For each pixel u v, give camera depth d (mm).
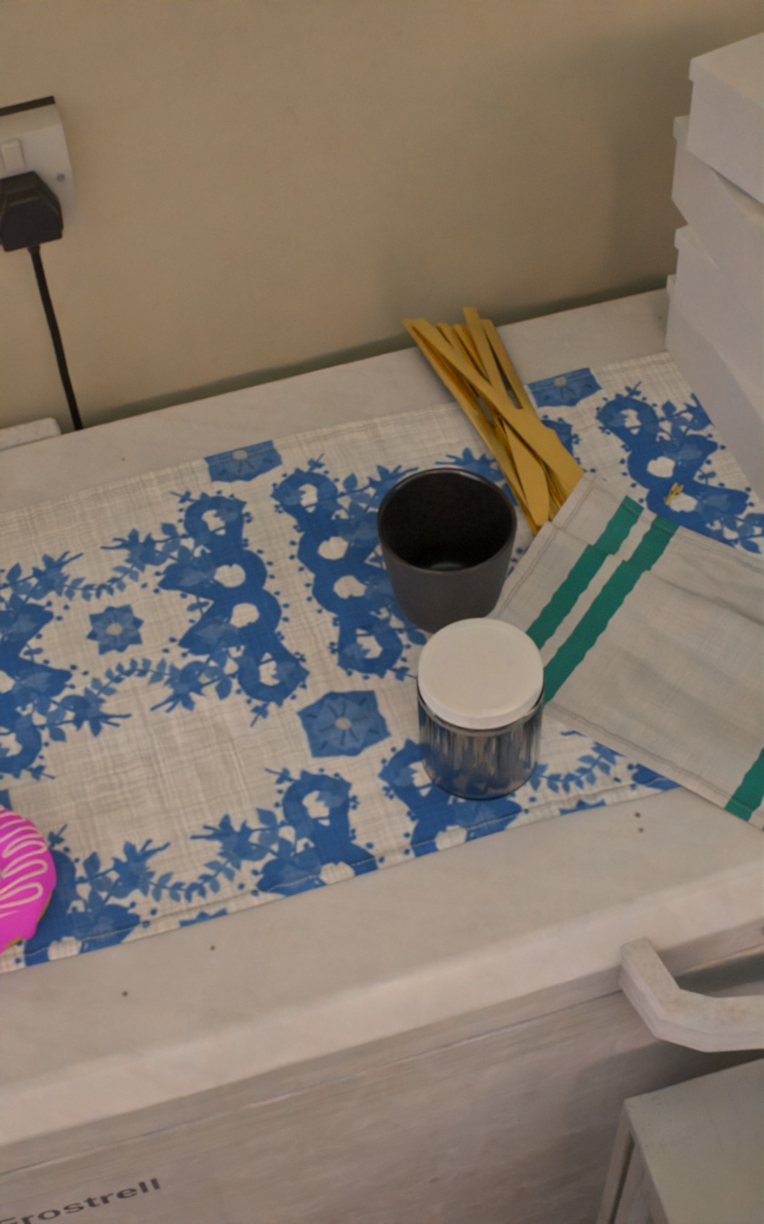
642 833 1045
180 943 1011
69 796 1074
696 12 1239
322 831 1053
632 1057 1153
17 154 1115
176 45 1132
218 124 1192
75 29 1098
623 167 1337
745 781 1062
